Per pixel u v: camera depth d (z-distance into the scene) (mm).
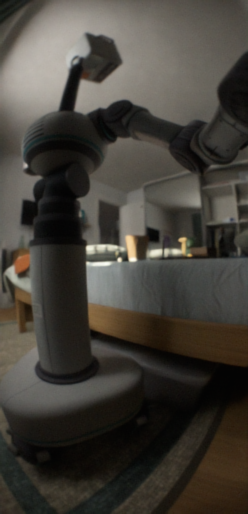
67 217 403
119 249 1150
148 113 331
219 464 290
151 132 318
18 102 1324
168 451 372
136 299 598
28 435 257
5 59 683
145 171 3545
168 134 293
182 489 233
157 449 384
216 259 468
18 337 1226
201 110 1695
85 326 440
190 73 1137
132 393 389
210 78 1153
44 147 351
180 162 314
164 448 385
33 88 1190
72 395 337
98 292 711
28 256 1044
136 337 557
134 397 395
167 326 489
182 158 286
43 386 355
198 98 1494
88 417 314
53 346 387
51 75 1081
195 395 637
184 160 290
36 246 386
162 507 185
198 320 456
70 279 404
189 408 562
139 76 1239
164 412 556
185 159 278
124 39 769
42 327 389
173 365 605
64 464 308
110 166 3294
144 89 1431
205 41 702
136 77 1254
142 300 584
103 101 1604
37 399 304
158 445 400
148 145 2605
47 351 389
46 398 313
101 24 585
